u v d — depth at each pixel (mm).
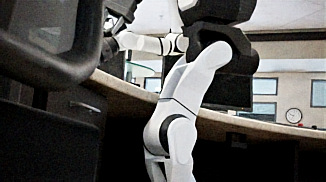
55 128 399
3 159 338
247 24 8172
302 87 8832
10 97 566
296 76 8913
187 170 1529
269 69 8934
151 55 9144
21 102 1110
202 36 1793
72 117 1343
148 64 9438
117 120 2298
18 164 354
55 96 1252
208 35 1806
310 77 8812
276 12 7505
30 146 366
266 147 2699
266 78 9145
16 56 282
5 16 271
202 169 2828
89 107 1361
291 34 8135
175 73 1694
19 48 282
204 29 1650
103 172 2316
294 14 7517
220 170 2872
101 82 1423
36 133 374
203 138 2763
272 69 8913
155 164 1614
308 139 2325
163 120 1535
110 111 2009
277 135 2284
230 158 2903
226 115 2019
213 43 1654
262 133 2262
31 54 295
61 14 405
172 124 1507
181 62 1744
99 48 460
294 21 7819
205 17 1668
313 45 8020
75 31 458
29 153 365
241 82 2676
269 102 9034
